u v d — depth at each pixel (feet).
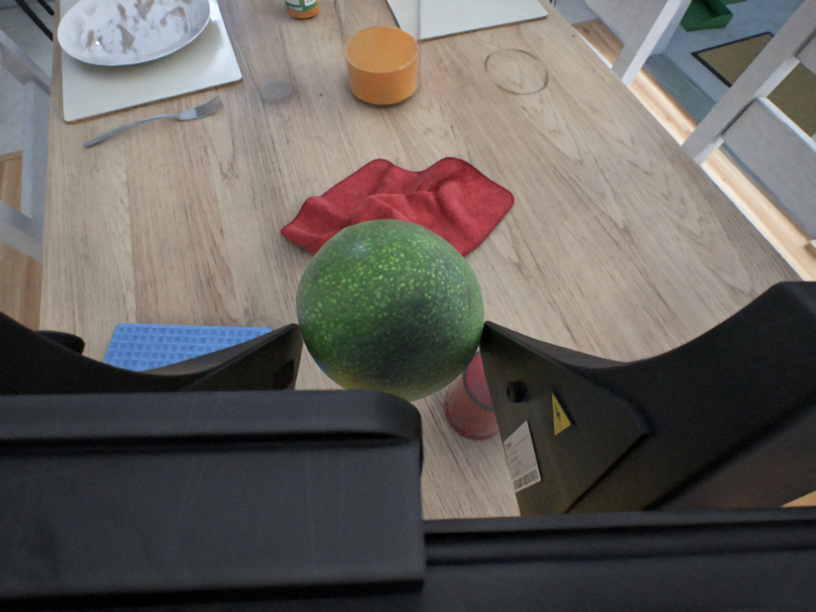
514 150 1.903
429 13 2.364
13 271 4.443
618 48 6.249
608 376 0.229
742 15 6.650
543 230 1.698
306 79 2.128
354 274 0.371
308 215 1.698
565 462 0.282
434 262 0.384
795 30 1.690
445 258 0.398
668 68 6.020
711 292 1.568
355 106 2.036
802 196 1.825
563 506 0.289
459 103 2.048
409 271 0.368
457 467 1.285
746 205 4.880
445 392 1.392
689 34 6.413
